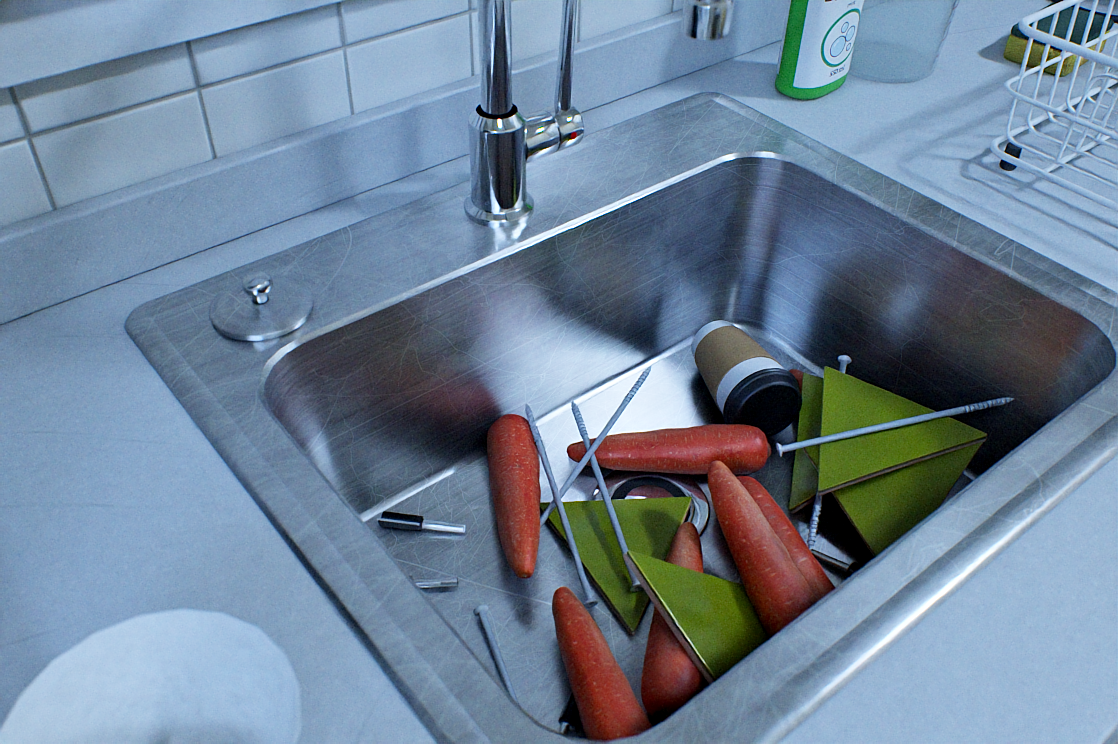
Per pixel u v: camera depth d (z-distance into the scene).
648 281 0.857
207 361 0.639
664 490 0.791
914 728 0.461
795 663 0.482
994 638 0.497
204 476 0.569
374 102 0.777
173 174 0.698
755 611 0.690
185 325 0.666
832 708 0.467
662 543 0.746
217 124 0.704
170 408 0.610
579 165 0.830
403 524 0.755
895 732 0.459
